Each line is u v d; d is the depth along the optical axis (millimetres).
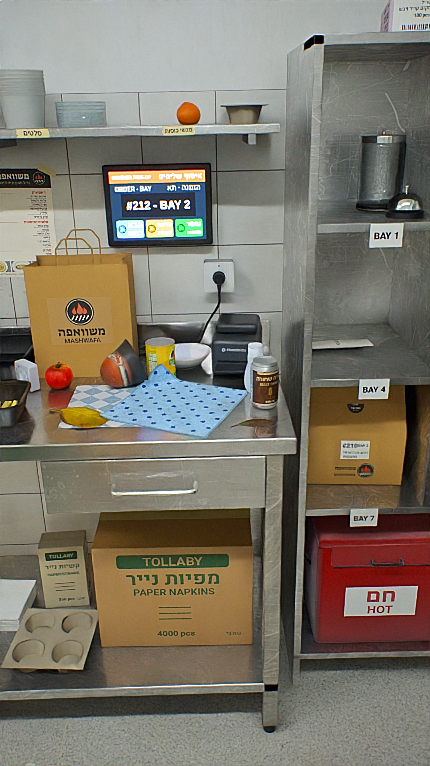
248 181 1777
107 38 1641
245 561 1693
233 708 1821
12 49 1648
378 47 1331
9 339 1882
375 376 1537
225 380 1692
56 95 1689
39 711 1827
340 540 1746
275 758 1679
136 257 1850
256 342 1589
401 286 1784
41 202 1788
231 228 1824
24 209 1794
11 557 2180
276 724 1730
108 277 1638
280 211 1808
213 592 1729
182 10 1621
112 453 1388
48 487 1421
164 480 1420
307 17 1631
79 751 1710
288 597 1929
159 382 1665
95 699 1860
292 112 1585
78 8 1616
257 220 1817
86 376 1735
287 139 1691
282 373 1935
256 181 1777
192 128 1472
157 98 1695
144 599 1738
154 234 1781
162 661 1751
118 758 1689
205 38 1645
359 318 1917
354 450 1729
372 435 1711
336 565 1761
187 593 1730
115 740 1737
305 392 1538
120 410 1524
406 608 1831
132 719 1796
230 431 1417
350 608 1828
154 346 1643
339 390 1724
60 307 1661
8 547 2217
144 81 1679
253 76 1679
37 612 1875
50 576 1908
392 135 1471
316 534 1784
